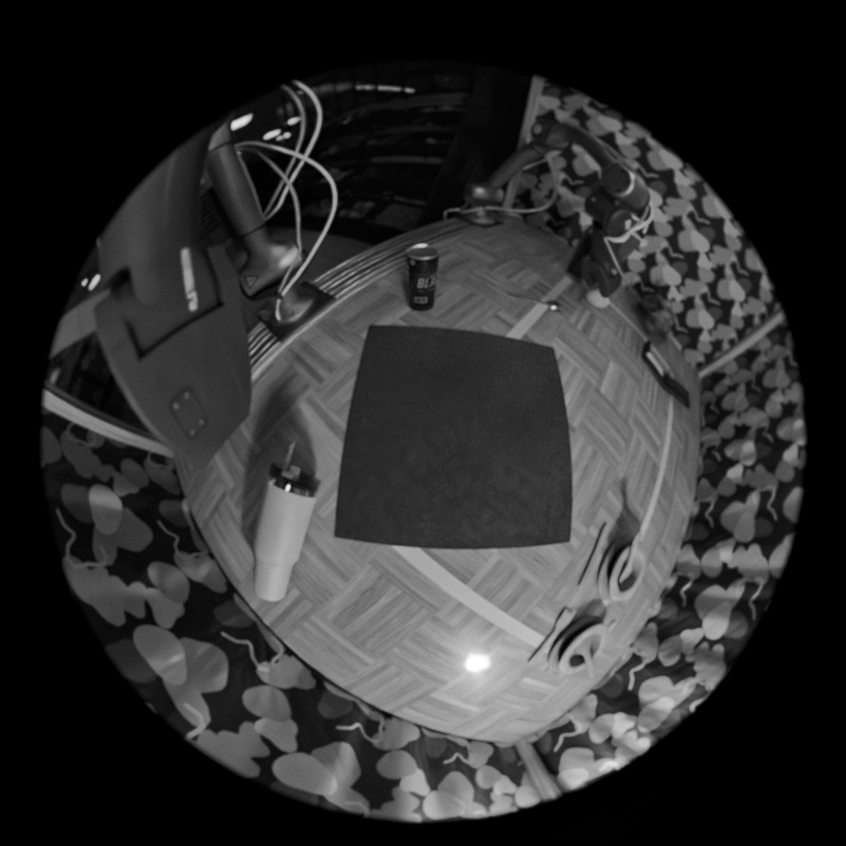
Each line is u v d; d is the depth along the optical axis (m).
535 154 0.134
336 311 0.370
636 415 0.333
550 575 0.259
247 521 0.267
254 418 0.311
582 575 0.254
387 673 0.211
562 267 0.459
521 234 0.508
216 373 0.084
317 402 0.319
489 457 0.302
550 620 0.237
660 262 0.273
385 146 0.663
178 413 0.064
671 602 0.176
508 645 0.228
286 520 0.215
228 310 0.075
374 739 0.106
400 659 0.221
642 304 0.385
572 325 0.383
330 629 0.231
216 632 0.129
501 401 0.324
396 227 1.262
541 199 0.418
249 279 0.206
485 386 0.329
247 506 0.273
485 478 0.294
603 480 0.297
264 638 0.193
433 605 0.249
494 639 0.232
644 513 0.280
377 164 0.956
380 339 0.348
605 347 0.375
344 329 0.357
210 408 0.087
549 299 0.402
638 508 0.283
